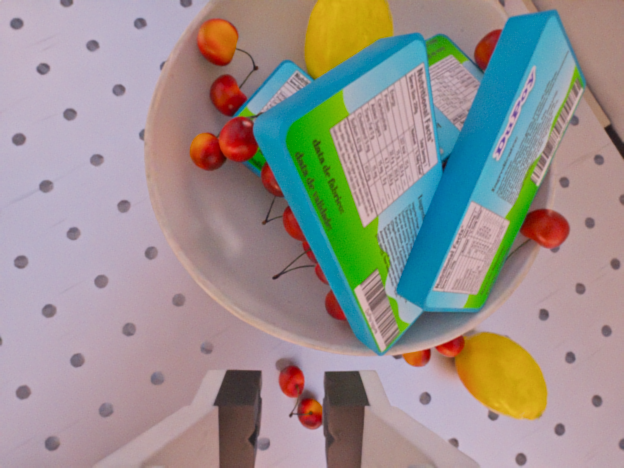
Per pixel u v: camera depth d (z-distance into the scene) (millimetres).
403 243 167
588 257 342
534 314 331
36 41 308
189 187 222
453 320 215
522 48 147
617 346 337
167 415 291
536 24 144
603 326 346
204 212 226
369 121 126
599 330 336
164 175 203
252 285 219
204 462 71
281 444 298
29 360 284
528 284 333
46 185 306
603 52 956
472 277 187
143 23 327
